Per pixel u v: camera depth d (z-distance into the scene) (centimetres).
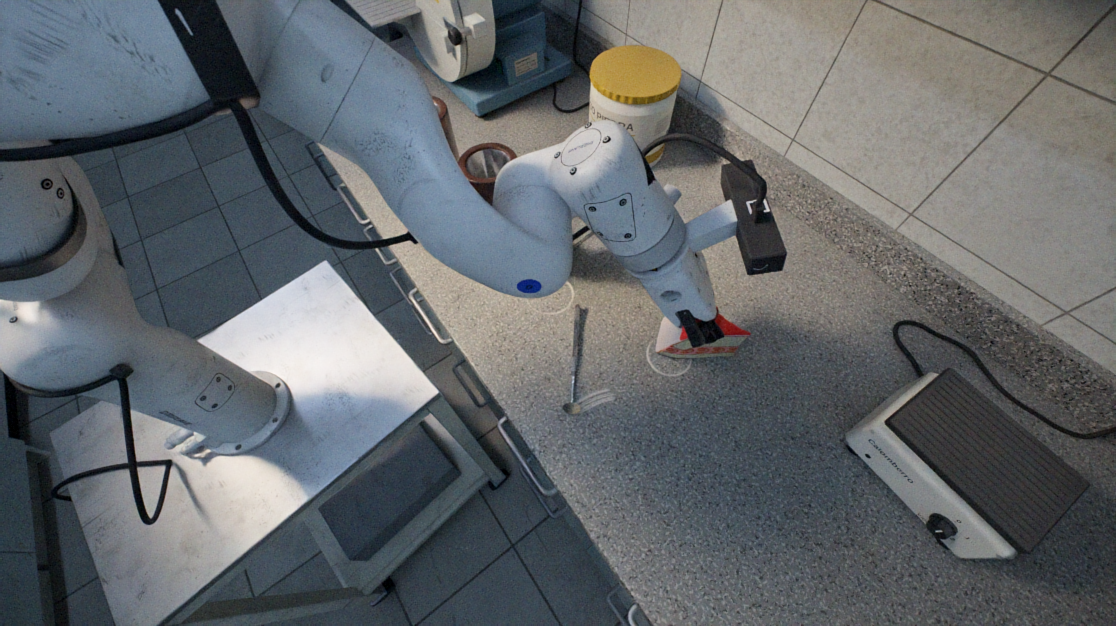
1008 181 49.8
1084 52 40.4
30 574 115.6
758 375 59.0
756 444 54.3
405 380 66.8
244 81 21.3
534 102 90.7
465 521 131.5
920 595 46.0
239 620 65.8
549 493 60.7
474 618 119.1
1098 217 45.4
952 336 61.5
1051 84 43.1
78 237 34.7
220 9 20.5
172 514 57.6
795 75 62.9
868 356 60.1
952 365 59.3
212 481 59.6
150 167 214.8
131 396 45.5
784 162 70.2
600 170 32.9
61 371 38.4
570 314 64.3
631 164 33.8
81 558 128.0
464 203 30.1
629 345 61.6
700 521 49.9
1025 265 52.7
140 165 215.7
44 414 150.8
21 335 36.4
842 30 55.2
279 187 24.3
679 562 47.9
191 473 60.2
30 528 122.3
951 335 61.6
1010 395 56.3
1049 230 49.1
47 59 18.5
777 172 71.5
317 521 111.9
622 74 69.1
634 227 37.3
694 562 47.9
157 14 18.6
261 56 24.8
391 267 181.0
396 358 68.7
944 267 59.2
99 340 39.4
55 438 63.0
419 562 126.2
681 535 49.2
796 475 52.3
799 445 54.1
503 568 125.1
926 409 46.5
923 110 52.7
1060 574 46.8
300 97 26.8
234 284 177.8
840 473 52.4
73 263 35.4
